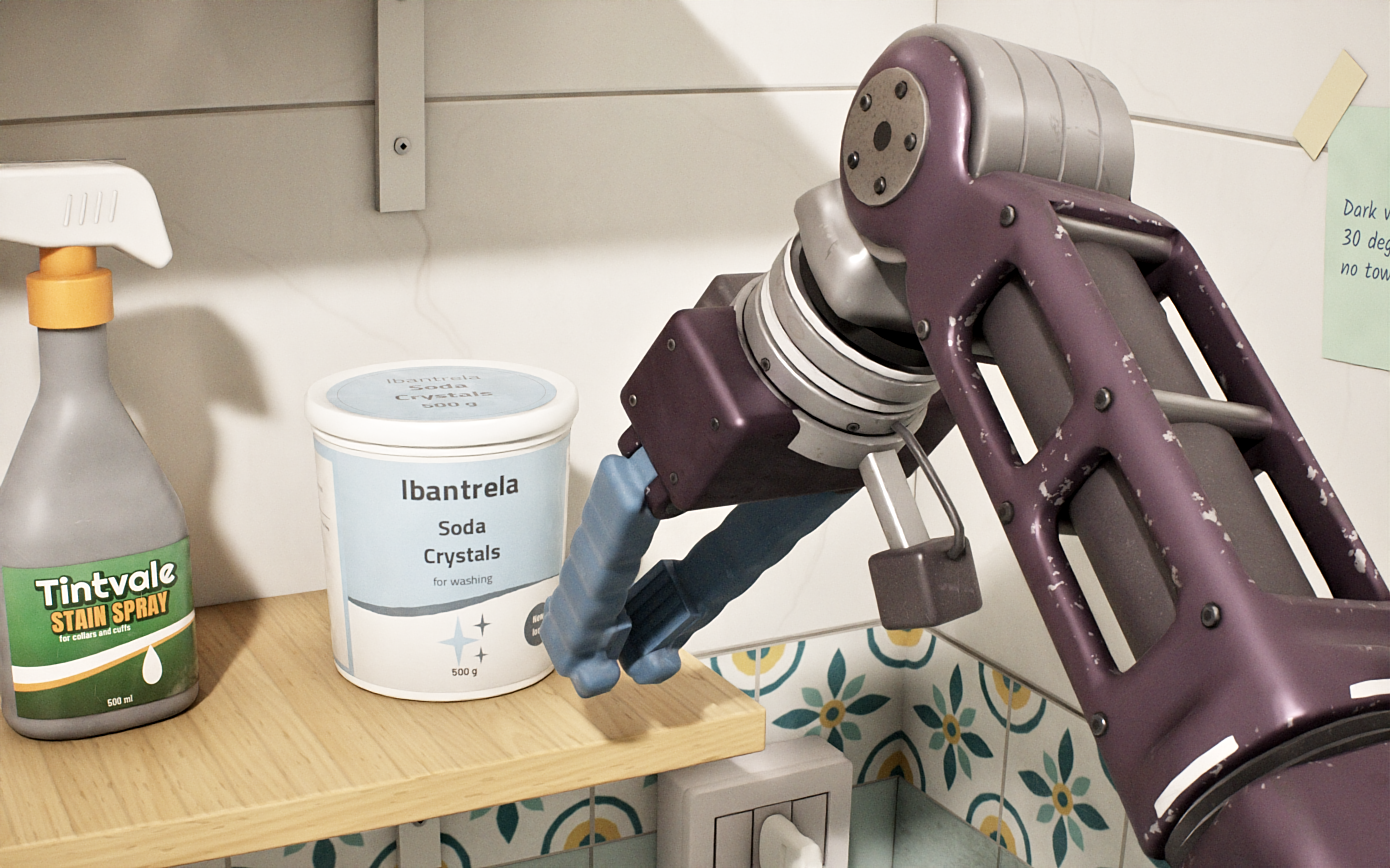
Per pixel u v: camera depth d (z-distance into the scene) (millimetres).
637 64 895
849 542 1026
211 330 829
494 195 877
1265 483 792
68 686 697
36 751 696
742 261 950
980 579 992
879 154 500
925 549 543
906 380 540
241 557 862
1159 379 439
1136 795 398
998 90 479
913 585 544
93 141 782
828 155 958
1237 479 423
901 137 492
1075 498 440
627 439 585
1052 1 883
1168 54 815
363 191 846
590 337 920
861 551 1031
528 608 760
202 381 833
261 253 831
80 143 780
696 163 924
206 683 768
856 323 528
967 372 470
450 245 873
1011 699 975
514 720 741
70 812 648
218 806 658
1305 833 346
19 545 680
